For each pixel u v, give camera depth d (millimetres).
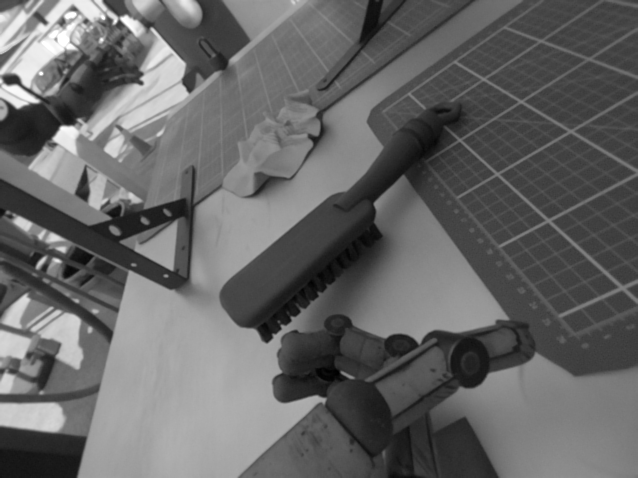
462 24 356
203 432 252
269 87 560
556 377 157
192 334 322
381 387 104
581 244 178
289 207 348
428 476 100
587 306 162
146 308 396
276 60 616
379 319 223
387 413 98
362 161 323
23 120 600
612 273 164
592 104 219
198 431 255
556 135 221
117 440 299
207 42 750
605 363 148
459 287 205
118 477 274
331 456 90
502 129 248
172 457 255
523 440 151
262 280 224
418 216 251
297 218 330
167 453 260
